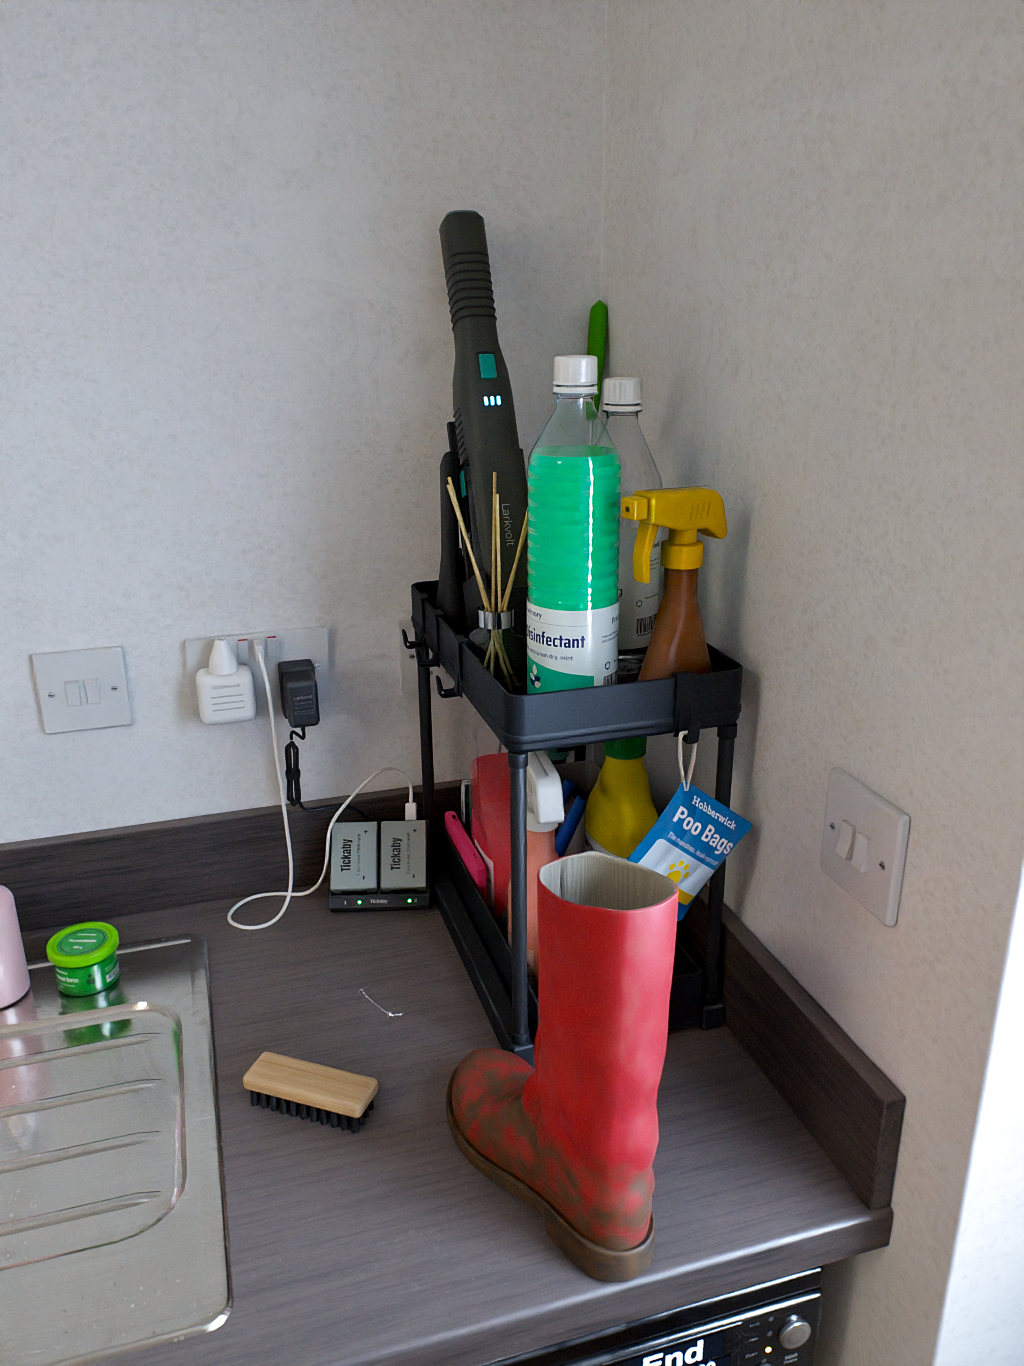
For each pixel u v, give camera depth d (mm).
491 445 980
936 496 655
